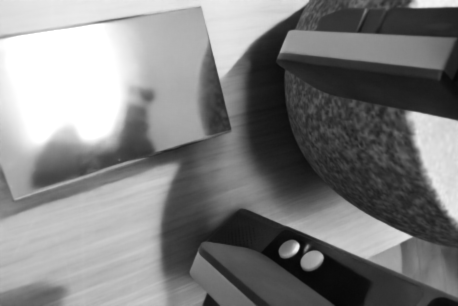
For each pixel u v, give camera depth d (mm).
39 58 149
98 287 177
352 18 78
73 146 156
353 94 89
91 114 158
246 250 97
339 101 140
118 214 179
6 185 158
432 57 60
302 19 175
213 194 200
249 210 210
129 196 180
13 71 145
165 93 171
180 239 193
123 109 164
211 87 181
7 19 155
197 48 177
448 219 133
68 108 154
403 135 124
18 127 147
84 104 157
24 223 162
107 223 177
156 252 188
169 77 172
